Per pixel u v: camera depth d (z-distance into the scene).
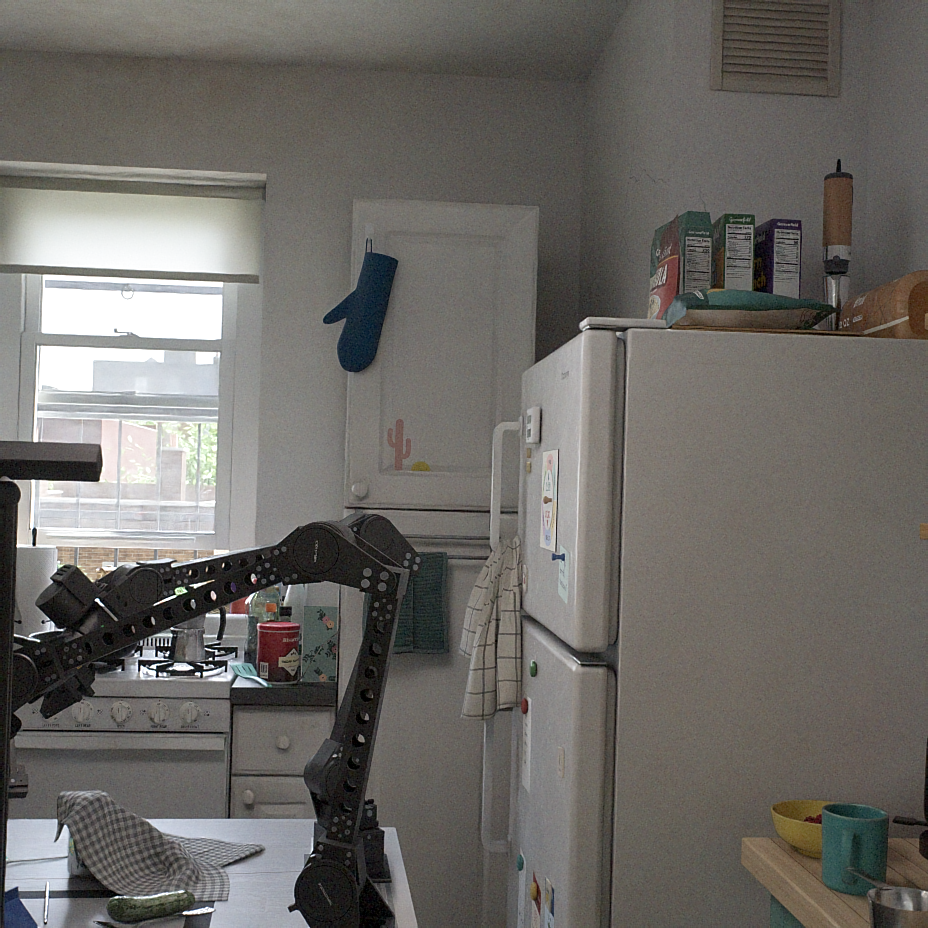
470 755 3.027
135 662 3.187
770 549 1.870
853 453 1.882
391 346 3.025
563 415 2.009
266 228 3.607
